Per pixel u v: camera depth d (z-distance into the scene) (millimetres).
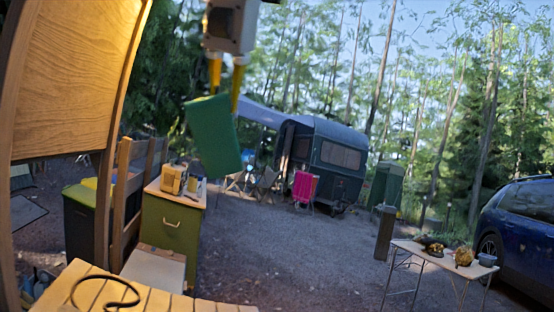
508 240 2635
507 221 2797
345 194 7458
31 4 223
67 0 387
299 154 8350
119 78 972
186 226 1551
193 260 1560
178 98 17726
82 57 567
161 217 1474
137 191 1932
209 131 423
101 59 725
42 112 379
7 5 1852
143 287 522
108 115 915
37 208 1254
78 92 587
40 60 330
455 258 1563
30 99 312
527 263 2084
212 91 414
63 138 520
